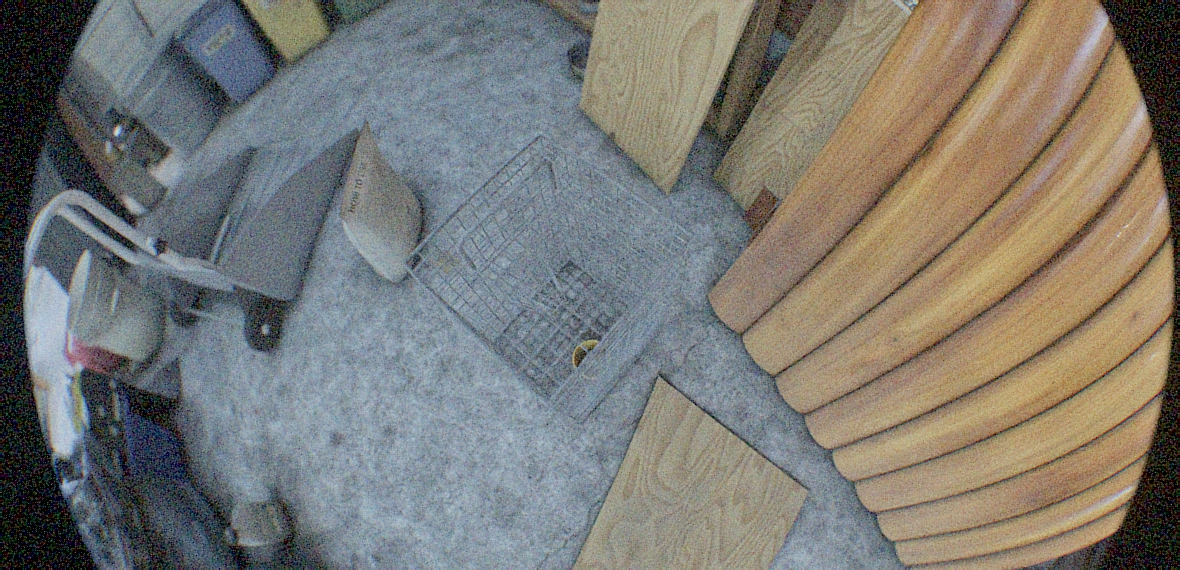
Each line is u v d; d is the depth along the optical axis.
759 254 0.690
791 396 0.755
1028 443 0.332
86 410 0.349
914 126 0.379
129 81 0.705
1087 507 0.201
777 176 0.845
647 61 0.810
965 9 0.244
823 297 0.607
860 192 0.486
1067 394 0.270
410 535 0.706
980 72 0.278
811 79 0.682
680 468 0.744
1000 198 0.323
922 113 0.361
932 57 0.312
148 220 1.116
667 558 0.676
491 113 1.113
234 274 0.684
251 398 0.816
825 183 0.524
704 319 0.864
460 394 0.822
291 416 0.801
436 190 1.018
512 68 1.188
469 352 0.855
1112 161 0.149
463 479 0.755
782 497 0.707
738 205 0.966
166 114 0.980
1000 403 0.374
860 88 0.610
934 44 0.302
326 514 0.714
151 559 0.346
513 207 0.985
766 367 0.792
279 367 0.849
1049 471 0.296
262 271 0.779
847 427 0.655
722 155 1.025
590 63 0.963
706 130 1.058
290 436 0.782
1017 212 0.298
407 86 1.195
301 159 1.094
